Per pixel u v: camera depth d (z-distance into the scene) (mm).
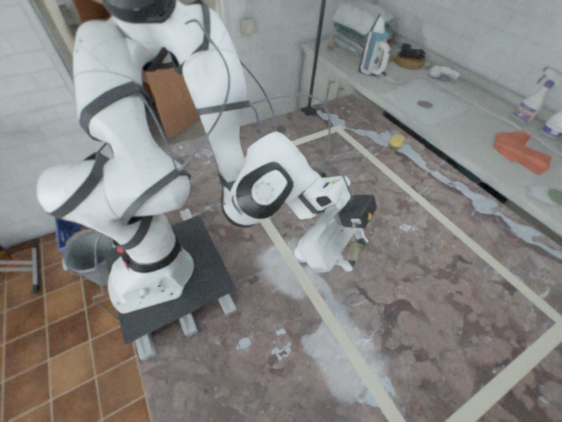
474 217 986
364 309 767
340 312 760
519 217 993
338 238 559
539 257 892
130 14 441
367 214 496
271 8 1591
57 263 1774
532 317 770
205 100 496
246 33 1580
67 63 1409
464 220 976
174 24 478
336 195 491
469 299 796
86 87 464
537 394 656
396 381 662
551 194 1025
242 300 771
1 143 1407
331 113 1364
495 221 978
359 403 633
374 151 1194
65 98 1407
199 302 726
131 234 562
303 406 626
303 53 1900
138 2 430
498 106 1408
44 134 1474
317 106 1399
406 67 1639
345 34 1730
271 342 706
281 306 764
